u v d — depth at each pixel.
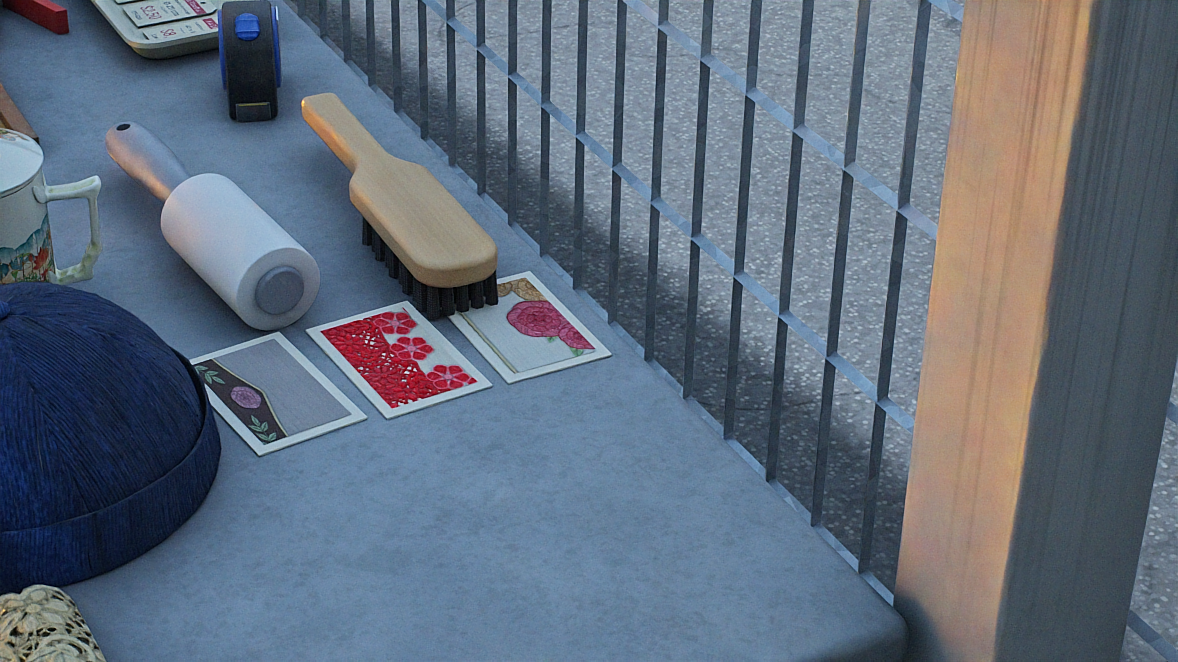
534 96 1.536
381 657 1.030
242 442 1.171
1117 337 0.955
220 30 1.463
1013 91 0.912
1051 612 1.028
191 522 1.112
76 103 1.494
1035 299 0.932
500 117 3.138
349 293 1.298
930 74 3.282
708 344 2.654
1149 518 2.383
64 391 1.068
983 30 0.920
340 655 1.030
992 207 0.944
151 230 1.354
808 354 2.640
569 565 1.090
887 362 1.220
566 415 1.197
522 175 2.996
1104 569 1.032
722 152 3.063
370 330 1.261
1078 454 0.981
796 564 1.094
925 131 3.128
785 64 3.300
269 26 1.458
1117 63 0.874
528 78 3.244
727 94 3.213
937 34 3.399
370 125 1.476
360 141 1.377
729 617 1.059
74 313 1.106
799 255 2.833
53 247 1.335
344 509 1.124
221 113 1.486
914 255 2.839
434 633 1.045
